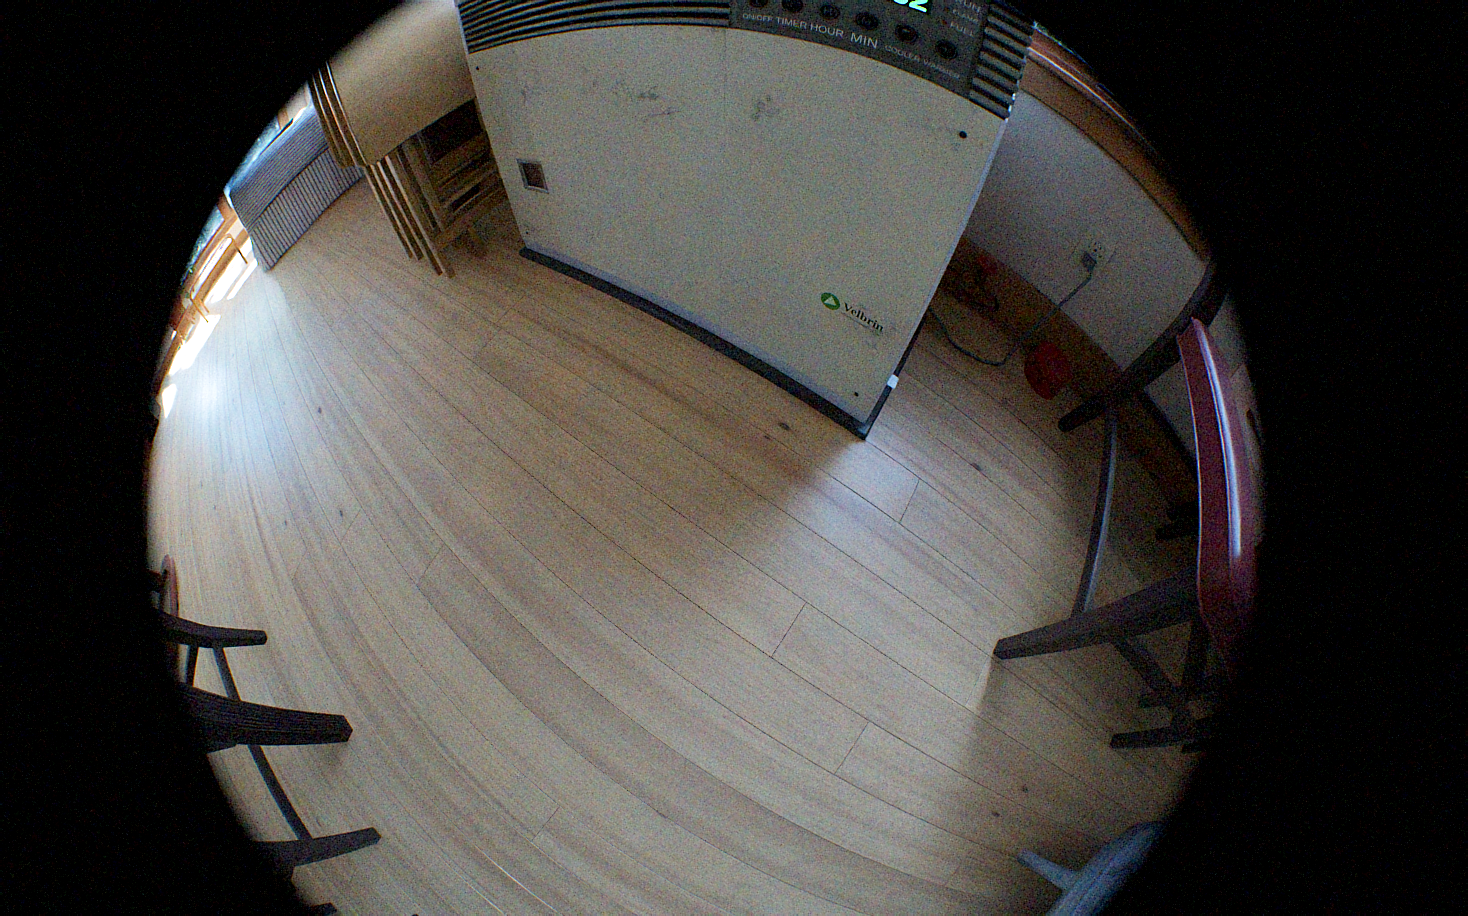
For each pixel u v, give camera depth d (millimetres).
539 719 507
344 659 515
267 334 841
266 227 864
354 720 479
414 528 598
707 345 700
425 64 352
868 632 545
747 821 459
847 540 590
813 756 489
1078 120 259
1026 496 609
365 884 349
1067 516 595
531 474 627
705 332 694
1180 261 271
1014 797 434
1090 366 613
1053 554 572
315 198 1056
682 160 420
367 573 569
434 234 684
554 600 563
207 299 1310
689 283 617
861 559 580
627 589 569
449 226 700
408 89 370
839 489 615
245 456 664
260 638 483
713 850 444
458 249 764
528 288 769
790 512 604
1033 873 363
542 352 707
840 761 485
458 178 805
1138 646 278
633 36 273
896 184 303
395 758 465
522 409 667
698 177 432
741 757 492
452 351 720
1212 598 140
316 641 520
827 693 519
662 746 498
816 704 514
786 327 572
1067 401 683
